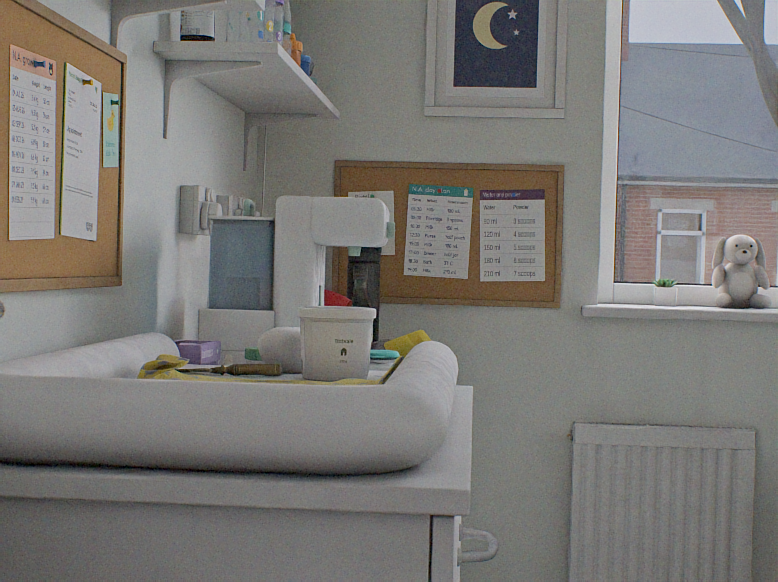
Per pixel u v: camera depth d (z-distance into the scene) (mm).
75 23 1625
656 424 2884
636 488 2853
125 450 1048
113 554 1048
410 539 1030
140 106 1946
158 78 2050
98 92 1681
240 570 1041
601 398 2929
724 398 2908
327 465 1043
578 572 2871
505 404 2945
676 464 2848
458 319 2949
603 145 3071
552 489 2941
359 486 1021
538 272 2919
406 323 2958
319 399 1043
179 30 2182
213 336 1985
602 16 2911
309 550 1036
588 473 2860
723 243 2976
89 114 1645
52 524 1052
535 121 2927
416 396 1083
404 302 2940
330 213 1974
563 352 2933
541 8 2911
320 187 2967
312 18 2961
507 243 2923
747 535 2837
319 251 2060
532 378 2939
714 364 2908
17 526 1054
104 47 1693
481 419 2950
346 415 1035
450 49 2929
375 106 2954
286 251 1978
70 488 1038
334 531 1035
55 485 1039
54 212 1524
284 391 1053
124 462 1060
